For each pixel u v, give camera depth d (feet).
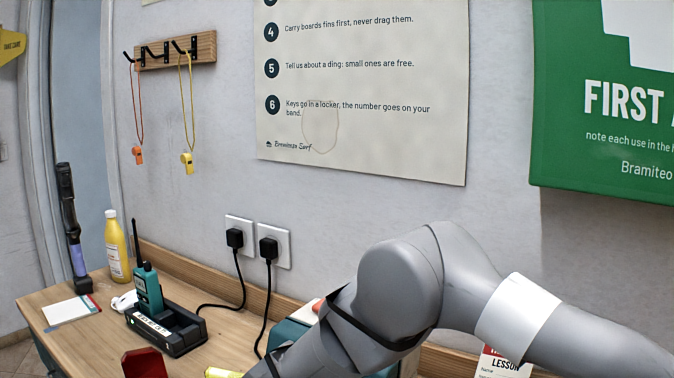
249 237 2.975
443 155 2.061
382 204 2.338
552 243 1.828
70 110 6.291
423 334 0.937
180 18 3.017
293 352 1.220
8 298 6.319
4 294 6.242
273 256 2.786
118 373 2.263
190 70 2.813
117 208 4.079
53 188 6.317
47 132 6.092
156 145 3.492
